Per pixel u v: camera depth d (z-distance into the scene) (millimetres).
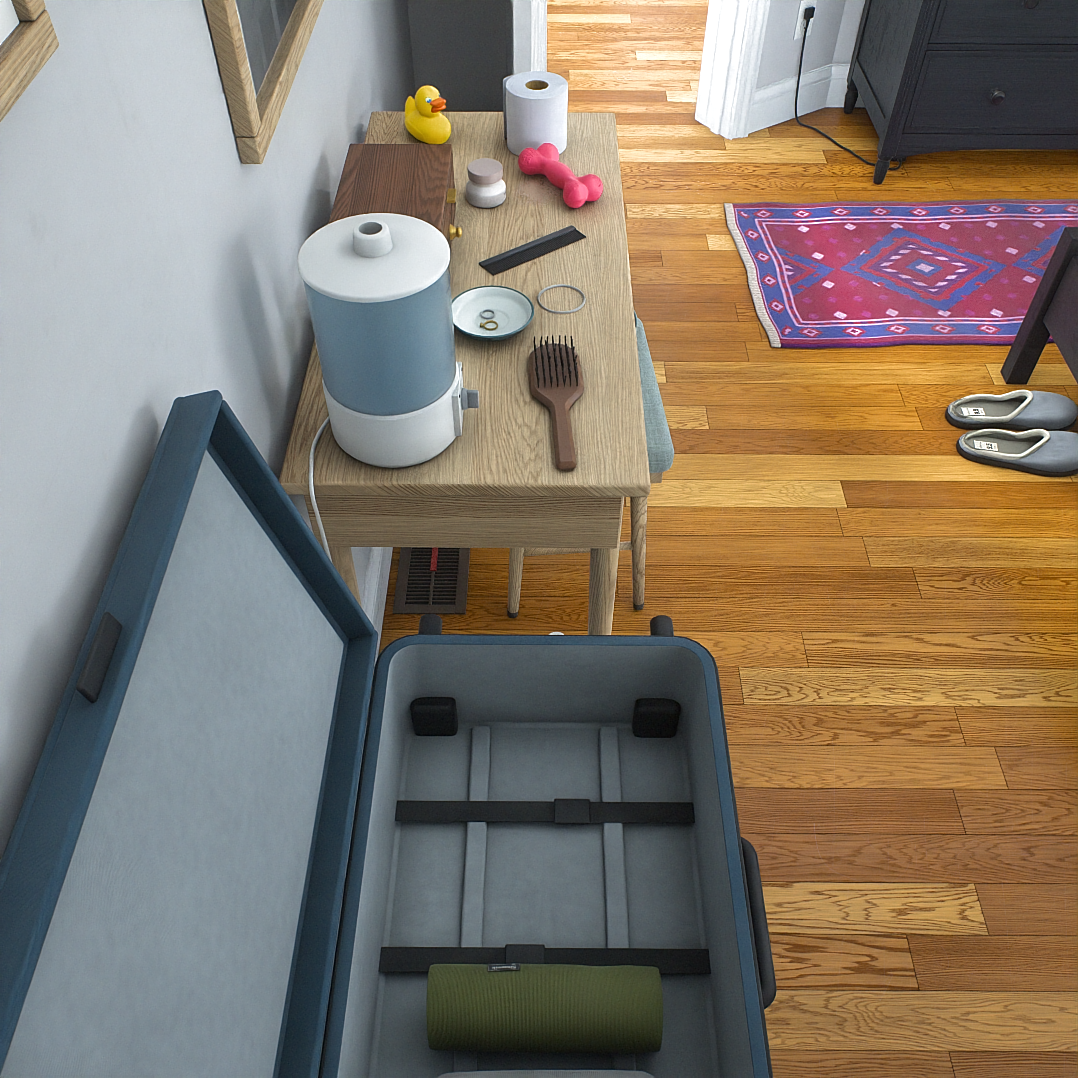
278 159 1211
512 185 1576
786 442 2280
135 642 645
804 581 2009
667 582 2006
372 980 951
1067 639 1916
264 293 1153
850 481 2197
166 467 757
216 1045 698
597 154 1642
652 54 3651
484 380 1259
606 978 919
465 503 1191
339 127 1573
